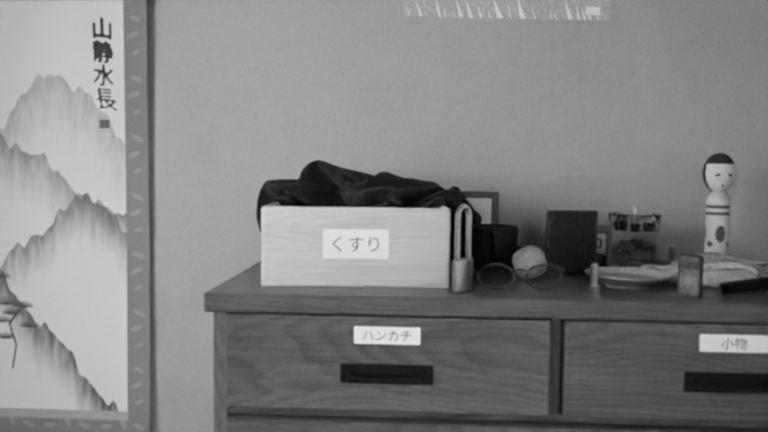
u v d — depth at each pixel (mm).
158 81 1289
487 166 1269
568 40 1249
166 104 1291
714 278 953
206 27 1279
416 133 1272
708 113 1245
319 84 1275
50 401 1326
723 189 1135
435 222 925
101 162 1296
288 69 1276
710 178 1135
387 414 892
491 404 868
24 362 1325
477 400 869
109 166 1295
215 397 899
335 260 927
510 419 884
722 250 1137
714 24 1235
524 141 1263
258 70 1279
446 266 929
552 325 875
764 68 1236
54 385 1325
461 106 1265
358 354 873
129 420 1318
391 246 927
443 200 987
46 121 1296
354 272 928
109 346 1314
